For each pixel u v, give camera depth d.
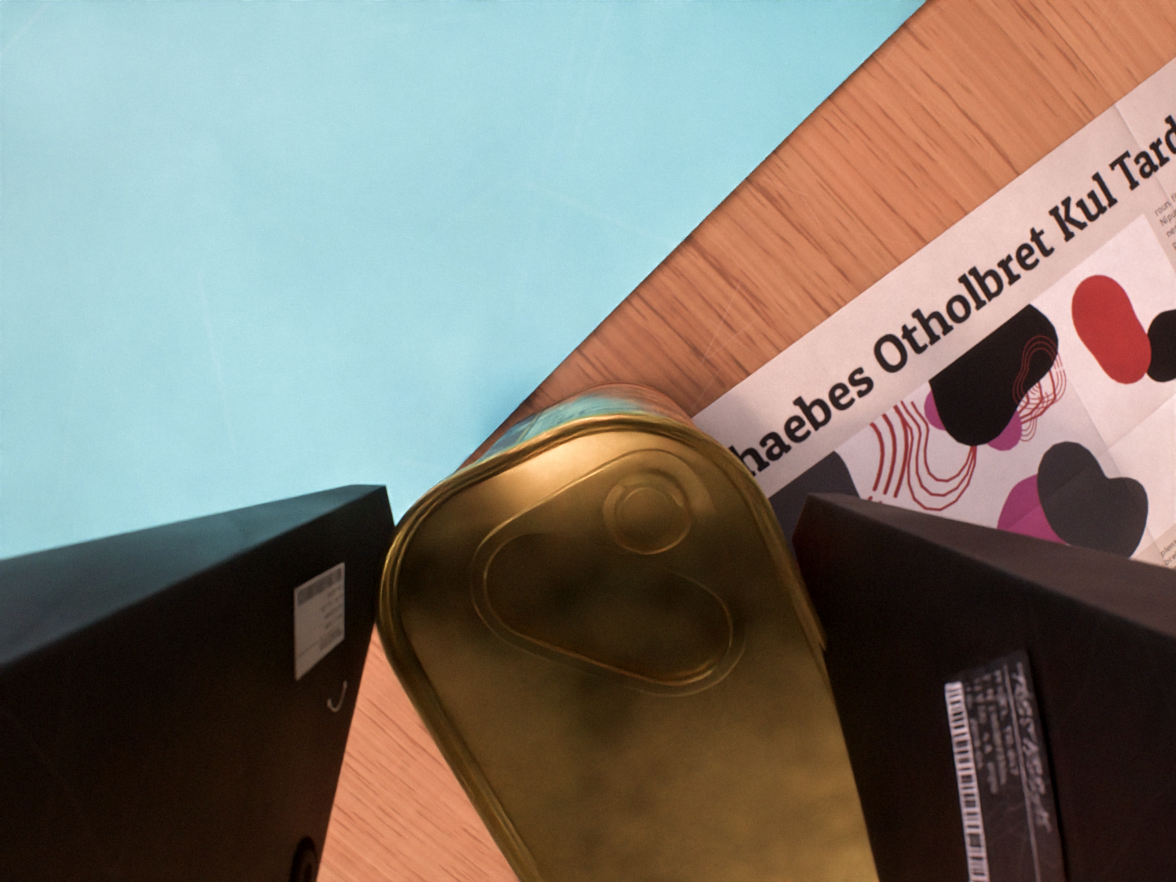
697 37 0.162
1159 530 0.179
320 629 0.076
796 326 0.174
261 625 0.061
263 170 0.168
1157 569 0.055
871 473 0.178
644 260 0.170
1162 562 0.181
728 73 0.164
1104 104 0.164
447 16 0.162
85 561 0.051
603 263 0.170
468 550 0.099
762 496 0.094
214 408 0.177
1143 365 0.173
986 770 0.056
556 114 0.166
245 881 0.055
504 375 0.175
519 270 0.171
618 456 0.097
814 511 0.104
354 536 0.089
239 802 0.055
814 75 0.163
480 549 0.097
